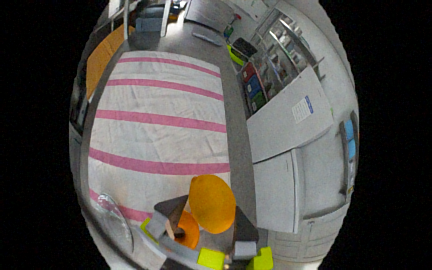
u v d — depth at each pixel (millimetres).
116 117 161
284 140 926
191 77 319
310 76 539
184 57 336
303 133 687
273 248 1004
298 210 594
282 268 596
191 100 291
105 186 97
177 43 347
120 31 289
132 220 119
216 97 343
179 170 218
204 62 378
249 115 1911
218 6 406
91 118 92
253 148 1413
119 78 181
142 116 206
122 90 183
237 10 1532
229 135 321
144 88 226
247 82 1897
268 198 1049
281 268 618
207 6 402
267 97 1412
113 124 152
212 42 472
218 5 399
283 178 894
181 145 239
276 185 973
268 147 1150
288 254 633
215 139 290
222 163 278
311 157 886
